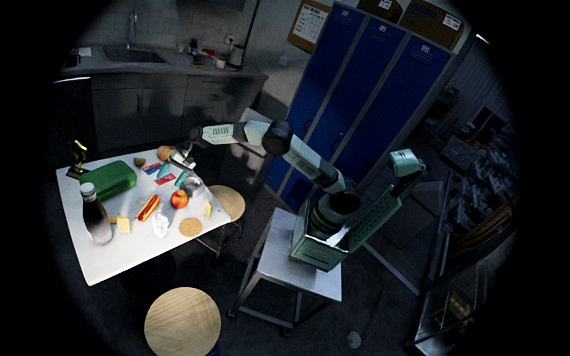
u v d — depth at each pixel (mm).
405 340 1573
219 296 1401
